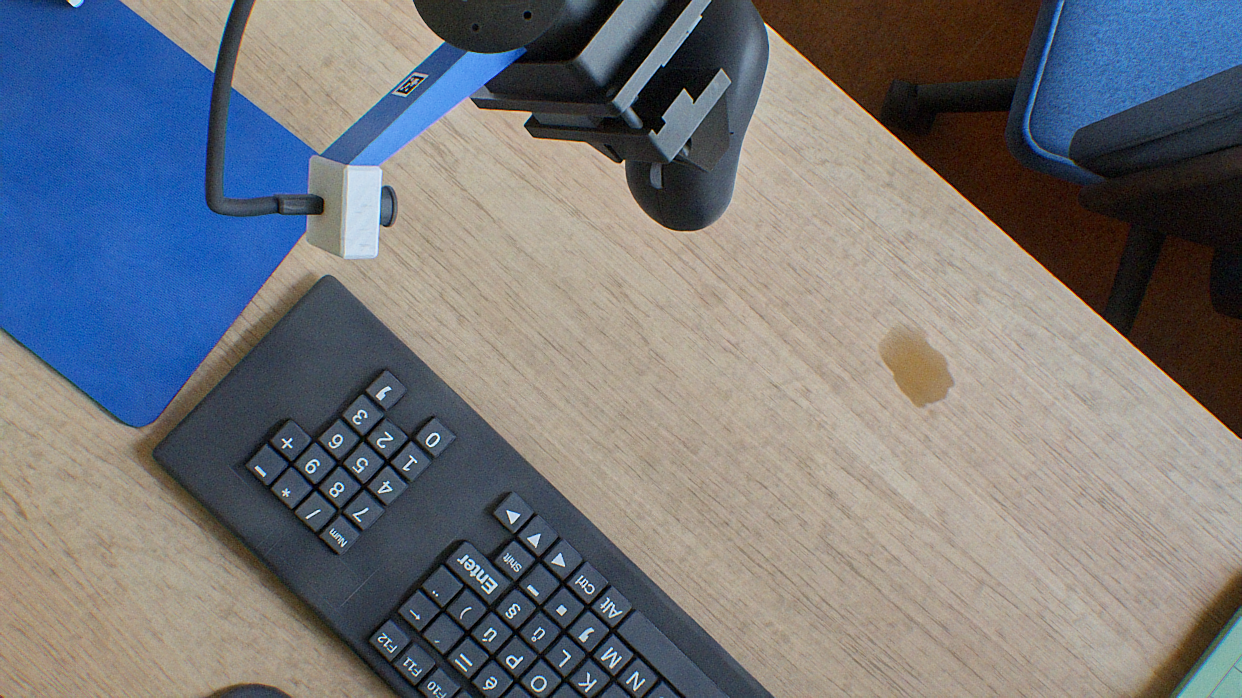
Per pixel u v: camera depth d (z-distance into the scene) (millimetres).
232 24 549
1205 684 858
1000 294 886
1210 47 1179
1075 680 878
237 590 880
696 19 618
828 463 883
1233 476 882
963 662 878
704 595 880
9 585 880
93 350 881
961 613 879
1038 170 1207
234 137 886
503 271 887
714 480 882
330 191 600
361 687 878
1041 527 881
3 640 879
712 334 885
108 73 888
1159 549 881
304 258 887
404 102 607
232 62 556
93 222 884
